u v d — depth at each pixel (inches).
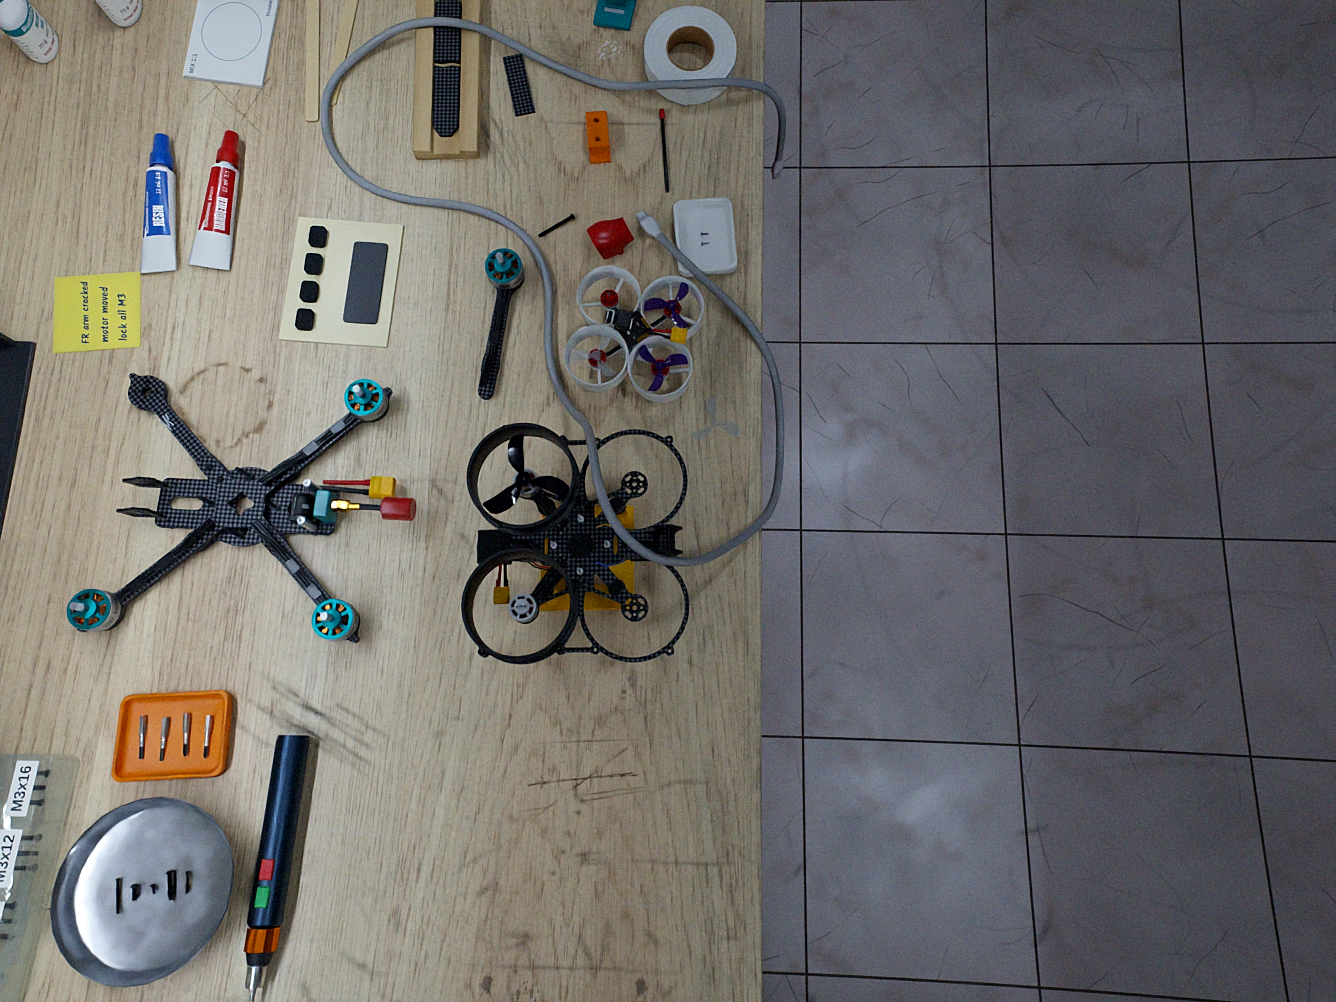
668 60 33.45
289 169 33.71
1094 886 59.78
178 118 34.19
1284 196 69.53
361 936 28.19
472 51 34.05
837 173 70.84
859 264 69.22
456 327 32.31
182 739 29.41
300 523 29.64
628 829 28.64
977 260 69.07
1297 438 65.68
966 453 65.95
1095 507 64.93
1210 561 63.99
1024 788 61.07
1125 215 69.54
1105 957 58.94
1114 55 72.32
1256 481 65.10
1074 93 71.75
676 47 34.47
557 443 28.63
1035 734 61.77
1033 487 65.32
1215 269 68.47
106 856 28.50
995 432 66.23
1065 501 65.06
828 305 68.58
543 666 29.75
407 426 31.57
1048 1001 58.48
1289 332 67.33
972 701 62.29
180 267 32.96
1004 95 71.87
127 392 32.02
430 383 31.89
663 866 28.39
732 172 33.36
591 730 29.29
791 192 70.59
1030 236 69.38
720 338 32.03
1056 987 58.63
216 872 28.33
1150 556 64.13
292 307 32.48
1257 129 70.71
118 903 28.10
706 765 28.99
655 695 29.48
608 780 28.96
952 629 63.32
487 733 29.34
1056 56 72.44
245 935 28.28
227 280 32.83
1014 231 69.49
